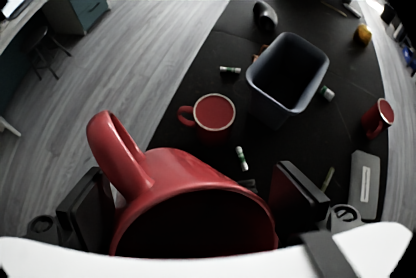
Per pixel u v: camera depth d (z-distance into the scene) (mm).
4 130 1418
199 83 556
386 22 1834
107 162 80
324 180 447
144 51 1585
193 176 88
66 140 1339
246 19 652
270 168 467
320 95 530
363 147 468
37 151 1321
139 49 1598
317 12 684
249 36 617
